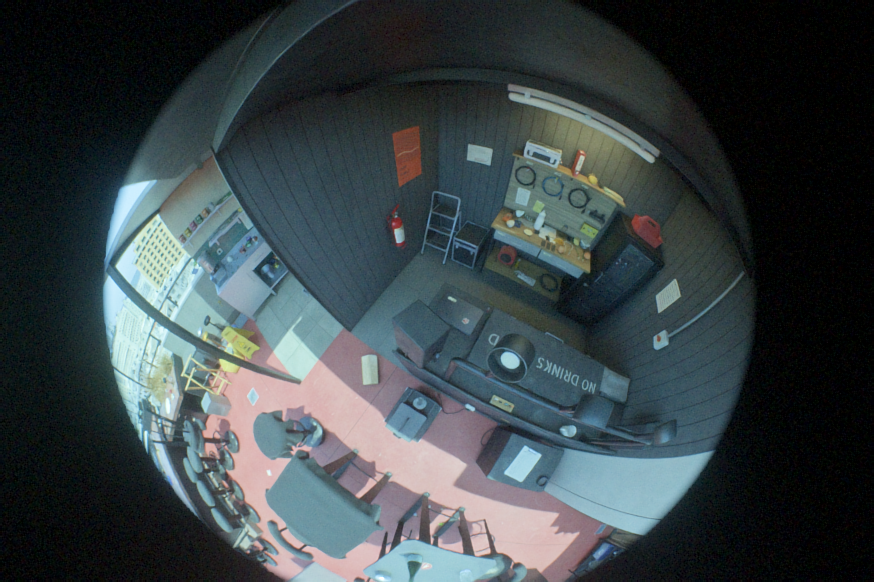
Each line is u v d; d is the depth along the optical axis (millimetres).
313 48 52
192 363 1278
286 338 2239
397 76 559
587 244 1762
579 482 717
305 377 1962
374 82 617
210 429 1172
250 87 66
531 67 245
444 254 2978
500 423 1684
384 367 2073
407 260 2826
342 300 1935
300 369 2014
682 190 547
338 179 1212
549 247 1822
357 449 1530
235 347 1790
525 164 1647
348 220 1522
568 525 647
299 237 1172
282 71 71
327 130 884
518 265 2609
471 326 1329
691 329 456
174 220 824
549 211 1900
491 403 1037
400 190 1914
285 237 1066
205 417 1225
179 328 505
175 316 1137
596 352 1737
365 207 1618
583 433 839
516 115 1269
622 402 856
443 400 1864
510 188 1982
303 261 1298
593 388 954
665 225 928
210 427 1194
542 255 1909
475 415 1756
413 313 876
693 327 438
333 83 463
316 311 2476
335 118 866
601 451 720
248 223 2063
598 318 1937
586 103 317
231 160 480
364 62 265
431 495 1250
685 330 519
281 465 1251
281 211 948
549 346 1164
